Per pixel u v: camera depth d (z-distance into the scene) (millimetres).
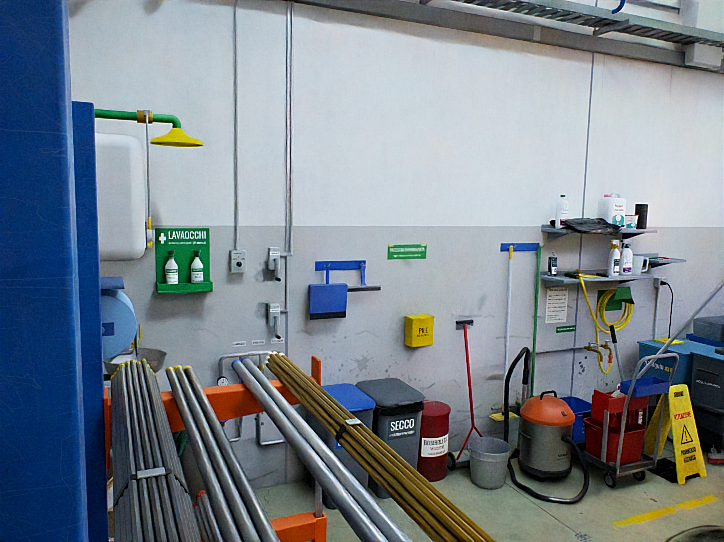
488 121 4023
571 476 3887
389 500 3525
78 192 1092
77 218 1096
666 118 4724
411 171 3822
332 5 3413
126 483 769
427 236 3929
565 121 4300
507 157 4124
